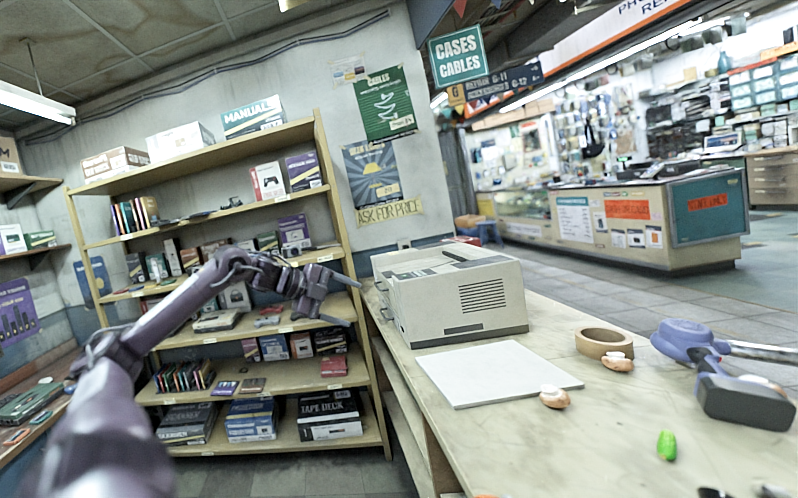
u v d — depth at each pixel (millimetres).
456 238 1428
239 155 1641
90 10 1208
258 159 1753
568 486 415
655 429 458
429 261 1092
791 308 1649
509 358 710
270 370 1676
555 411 543
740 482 361
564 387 580
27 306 1884
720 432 426
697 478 379
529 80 2406
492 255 869
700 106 3722
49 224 2097
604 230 2799
